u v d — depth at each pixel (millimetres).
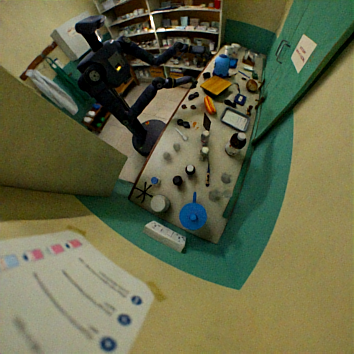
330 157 115
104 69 397
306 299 54
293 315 51
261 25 458
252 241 292
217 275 263
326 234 85
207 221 584
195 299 153
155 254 265
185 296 156
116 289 114
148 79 1915
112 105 528
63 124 198
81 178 322
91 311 60
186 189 626
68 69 860
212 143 656
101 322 53
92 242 184
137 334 57
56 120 175
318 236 100
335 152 103
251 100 685
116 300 95
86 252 149
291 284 97
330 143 116
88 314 54
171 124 710
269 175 359
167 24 805
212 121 683
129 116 625
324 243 82
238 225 438
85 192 358
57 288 56
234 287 217
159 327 78
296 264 115
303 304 52
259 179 428
